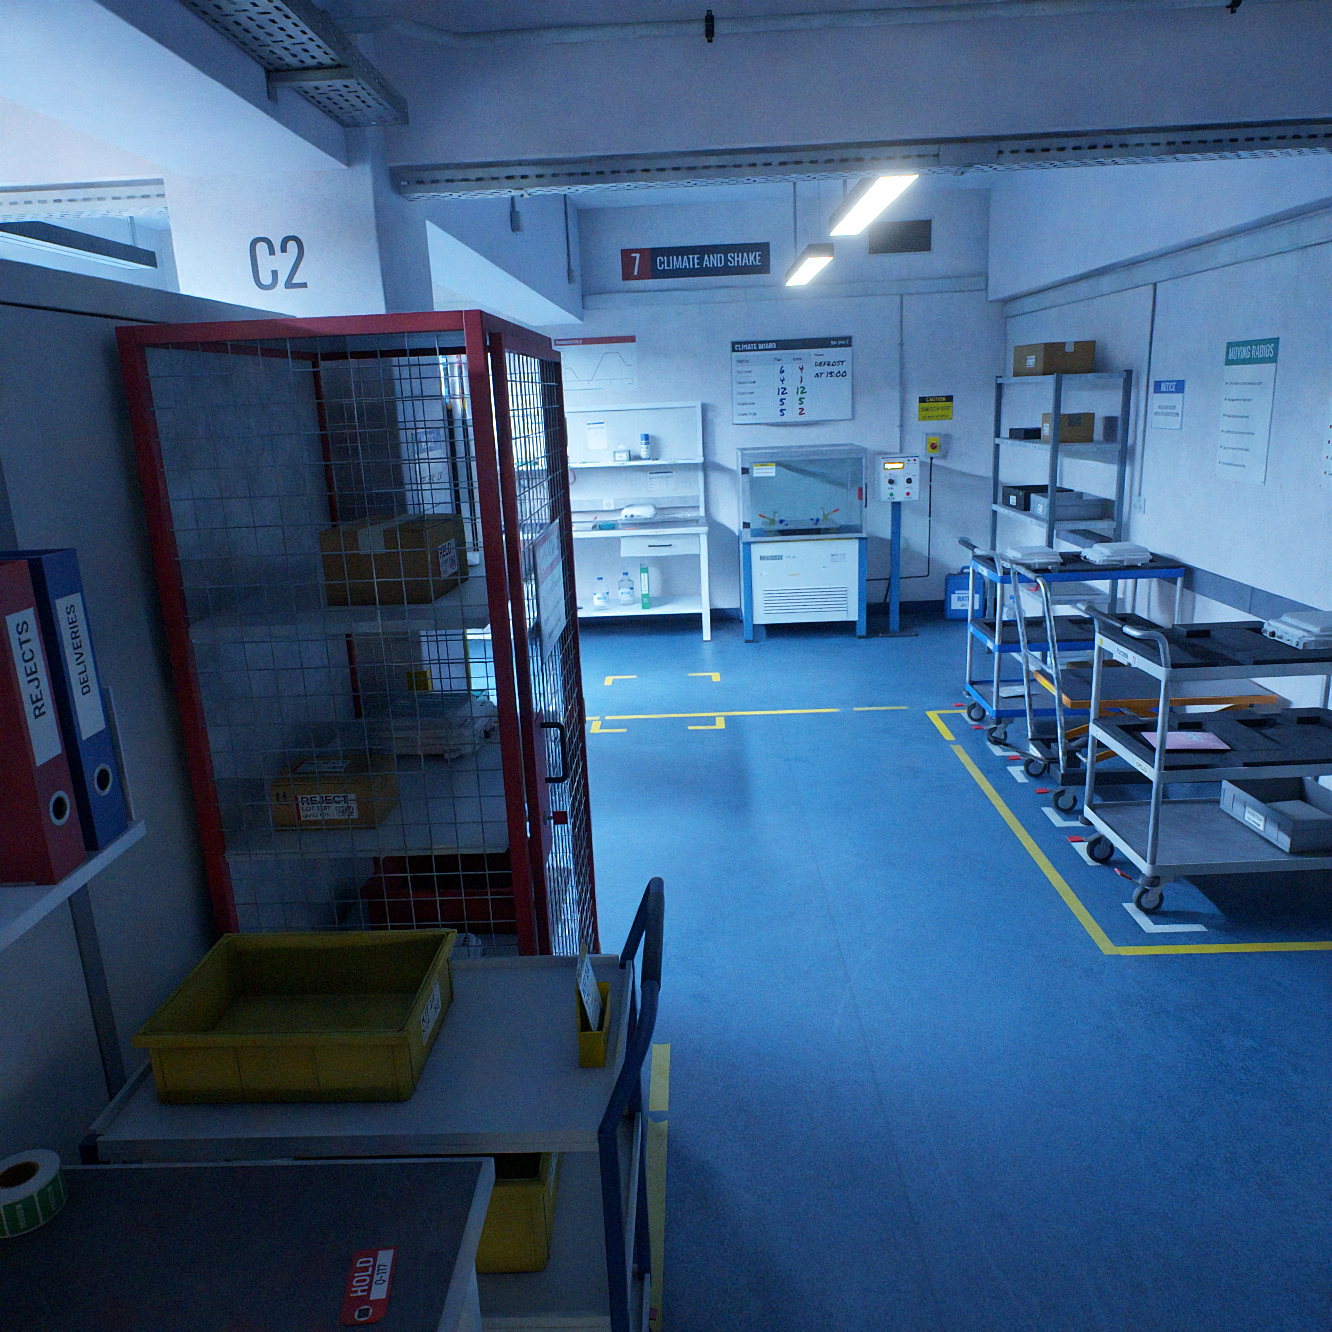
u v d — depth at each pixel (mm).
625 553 7485
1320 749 3410
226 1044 1463
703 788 4809
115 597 1688
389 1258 1163
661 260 7657
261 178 2432
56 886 1029
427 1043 1585
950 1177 2391
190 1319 1098
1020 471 7506
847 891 3767
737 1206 2334
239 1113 1485
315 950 1741
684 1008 3094
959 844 4109
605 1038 1576
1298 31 2419
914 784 4745
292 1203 1252
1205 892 3645
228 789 1952
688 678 6678
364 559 1911
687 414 7871
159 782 1804
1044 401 6945
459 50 2471
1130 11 2417
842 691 6243
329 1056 1475
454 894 2408
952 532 8122
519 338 1848
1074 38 2434
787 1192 2368
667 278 7688
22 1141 1415
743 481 7251
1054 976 3175
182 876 1872
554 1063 1565
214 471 1941
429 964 1739
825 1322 2034
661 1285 2134
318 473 2480
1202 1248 2167
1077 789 4328
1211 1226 2222
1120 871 3498
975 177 7065
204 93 1808
